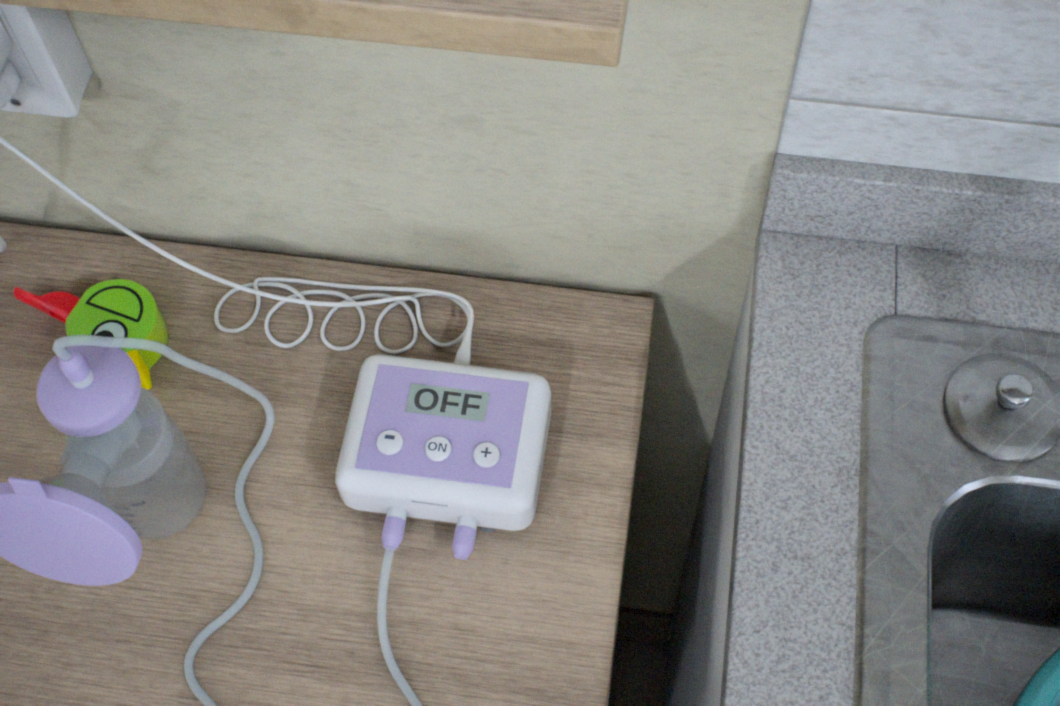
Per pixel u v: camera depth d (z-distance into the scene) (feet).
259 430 2.837
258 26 1.456
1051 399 2.450
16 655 2.599
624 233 2.851
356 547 2.703
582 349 2.927
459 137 2.645
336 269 3.039
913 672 2.225
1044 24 2.157
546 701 2.543
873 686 2.209
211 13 1.449
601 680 2.562
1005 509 2.490
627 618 4.972
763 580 2.316
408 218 2.921
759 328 2.569
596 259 2.953
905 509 2.371
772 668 2.239
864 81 2.332
